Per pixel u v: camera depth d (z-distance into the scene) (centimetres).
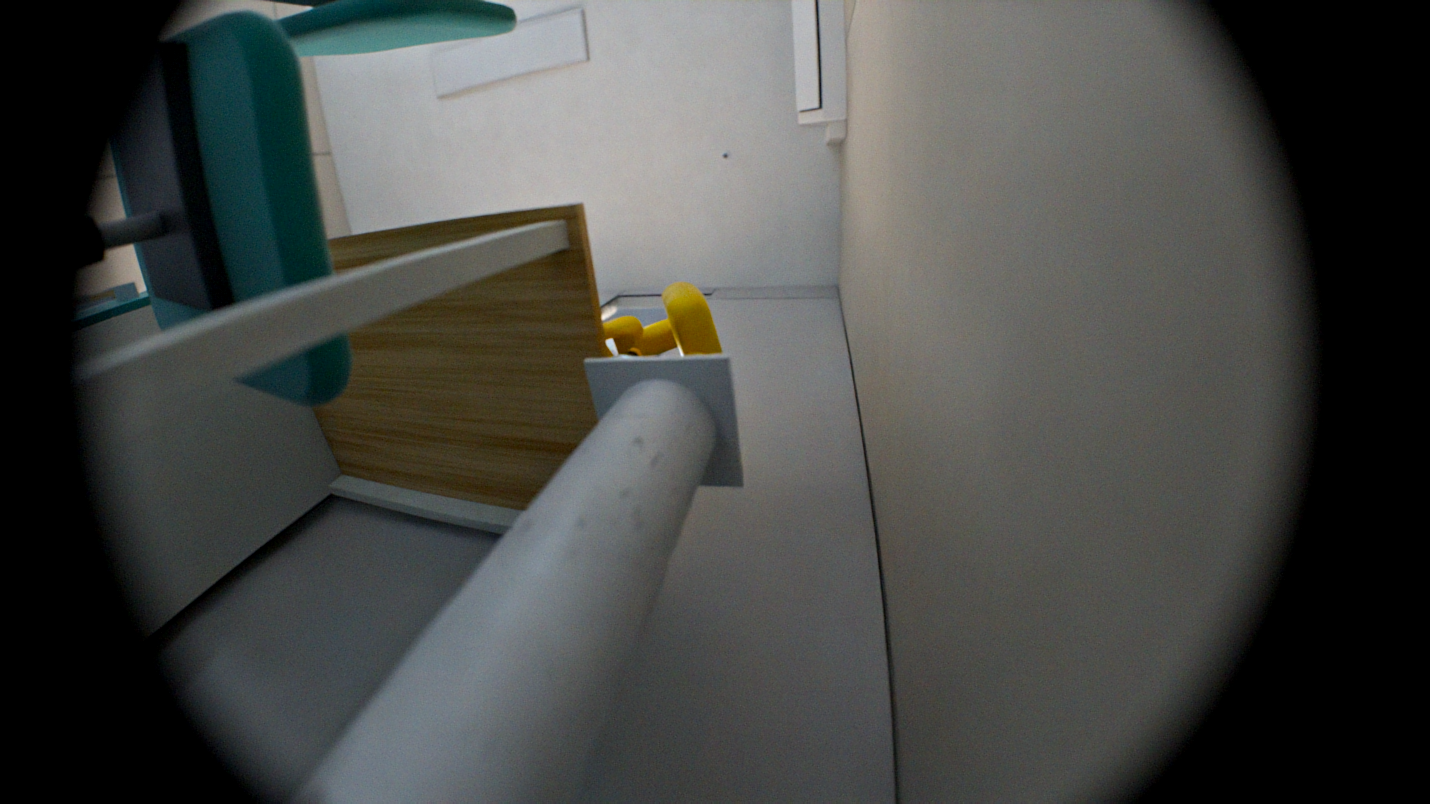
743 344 189.4
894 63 69.0
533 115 270.1
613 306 285.4
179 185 34.1
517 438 82.6
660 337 109.6
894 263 77.1
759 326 209.4
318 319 29.1
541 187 288.8
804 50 171.9
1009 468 28.8
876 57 88.3
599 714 28.3
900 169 69.6
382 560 86.6
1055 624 20.4
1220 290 11.4
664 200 273.4
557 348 71.9
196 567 69.0
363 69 282.2
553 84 259.3
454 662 24.9
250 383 48.0
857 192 143.2
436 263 40.2
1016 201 28.0
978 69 32.7
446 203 310.9
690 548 87.1
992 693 26.5
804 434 121.9
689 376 61.1
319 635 68.1
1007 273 30.0
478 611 28.7
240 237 38.2
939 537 44.4
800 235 262.4
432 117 286.0
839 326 200.8
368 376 87.2
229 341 23.0
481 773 20.1
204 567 70.6
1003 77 28.1
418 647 27.0
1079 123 19.4
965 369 39.3
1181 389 13.3
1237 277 10.6
